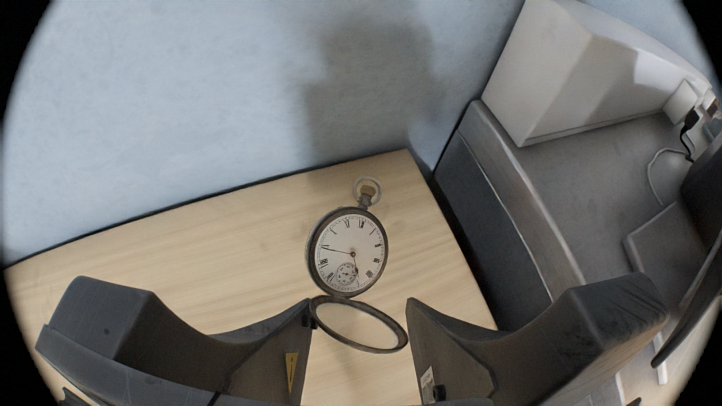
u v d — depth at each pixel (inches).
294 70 6.63
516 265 9.40
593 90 7.06
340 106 8.27
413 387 6.78
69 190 5.92
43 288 5.93
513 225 9.17
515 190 8.71
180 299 7.17
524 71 7.35
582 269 6.80
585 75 6.19
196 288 7.41
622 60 6.06
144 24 3.96
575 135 9.60
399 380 6.86
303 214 8.98
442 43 7.40
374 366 7.01
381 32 6.52
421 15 6.39
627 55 5.89
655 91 9.39
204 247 8.05
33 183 4.75
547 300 8.11
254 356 2.42
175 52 4.85
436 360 3.38
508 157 8.64
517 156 8.53
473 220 11.40
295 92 7.23
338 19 5.83
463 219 12.09
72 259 6.88
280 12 5.18
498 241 10.14
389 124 9.78
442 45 7.47
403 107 9.27
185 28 4.53
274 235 8.54
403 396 6.64
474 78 9.13
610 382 5.40
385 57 7.26
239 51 5.58
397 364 7.08
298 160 9.65
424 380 3.88
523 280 9.16
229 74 5.96
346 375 6.82
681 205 8.96
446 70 8.40
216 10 4.54
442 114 10.31
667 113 12.08
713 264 4.81
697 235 8.20
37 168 4.56
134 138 6.04
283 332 3.39
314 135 8.92
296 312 4.18
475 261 11.91
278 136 8.35
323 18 5.68
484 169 9.98
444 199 13.19
